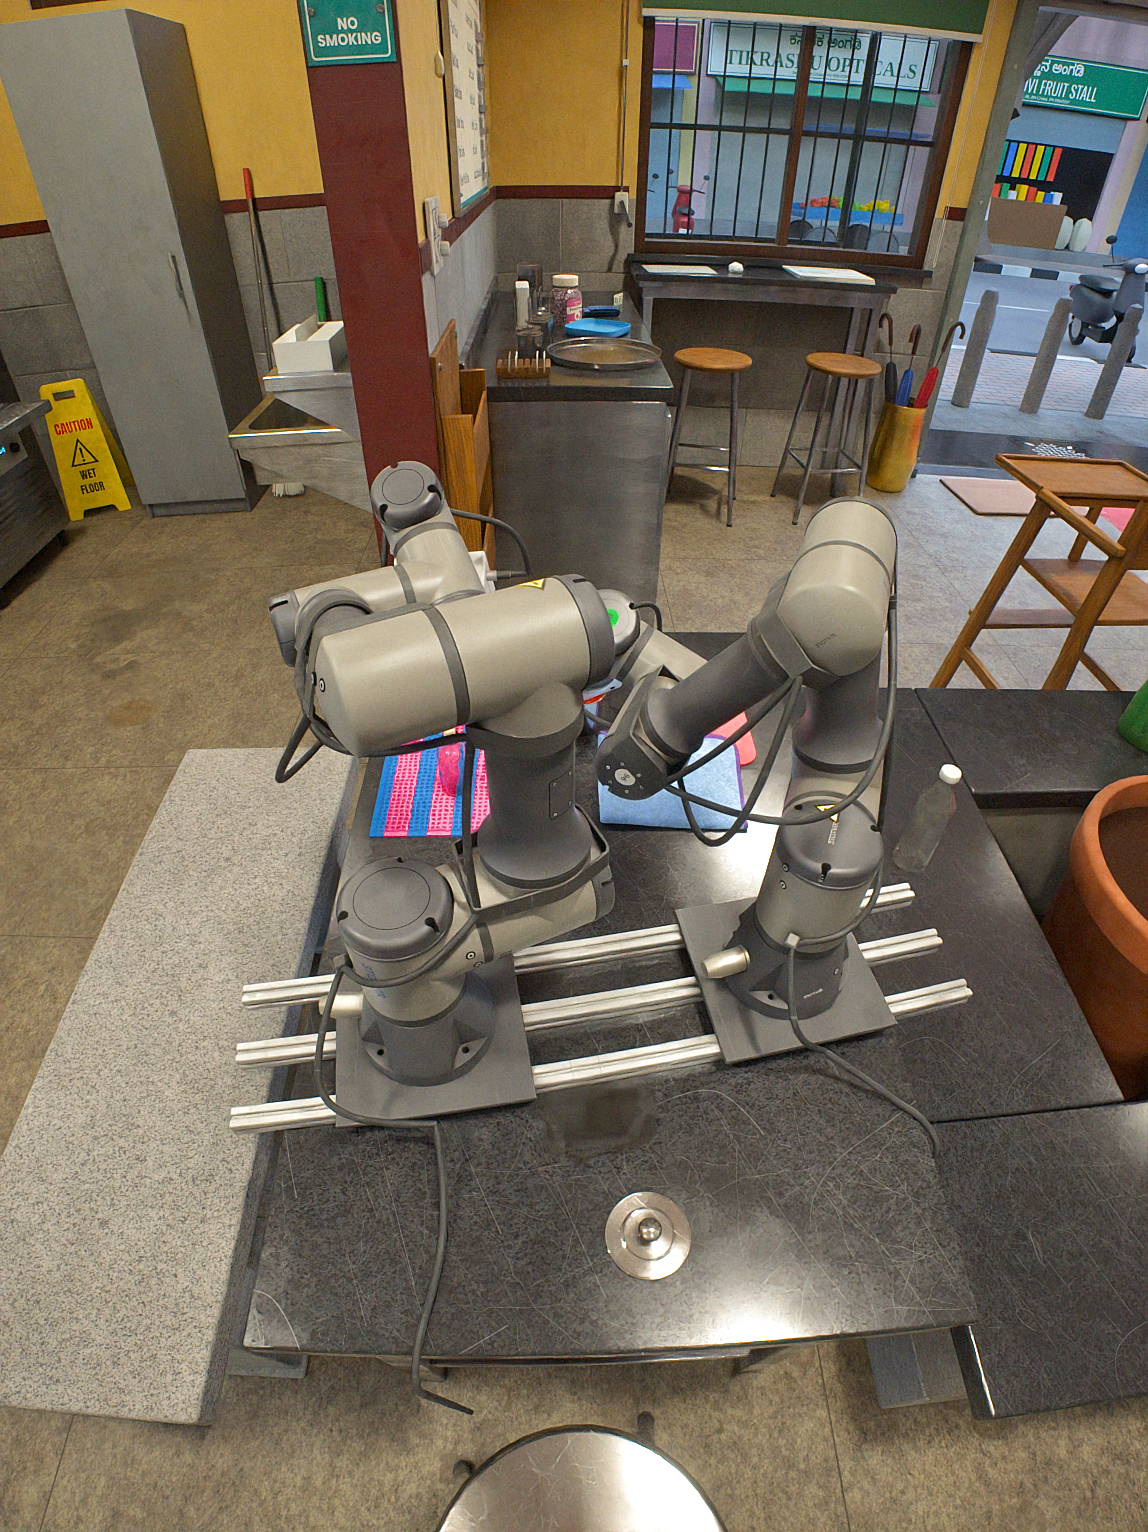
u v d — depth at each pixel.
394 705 0.412
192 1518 0.910
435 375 1.387
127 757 2.109
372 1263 0.571
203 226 2.683
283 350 1.387
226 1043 1.010
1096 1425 0.982
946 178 2.802
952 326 3.081
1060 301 4.277
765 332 3.273
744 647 0.545
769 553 3.024
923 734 1.507
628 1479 0.655
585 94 2.613
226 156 2.702
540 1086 0.672
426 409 1.408
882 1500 0.934
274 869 1.242
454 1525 0.625
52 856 1.828
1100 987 1.153
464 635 0.423
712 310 3.206
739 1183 0.621
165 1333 0.744
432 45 1.320
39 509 2.910
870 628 0.478
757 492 3.489
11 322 3.073
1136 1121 0.915
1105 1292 0.767
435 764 1.005
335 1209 0.602
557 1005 0.729
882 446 3.406
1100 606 1.619
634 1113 0.669
